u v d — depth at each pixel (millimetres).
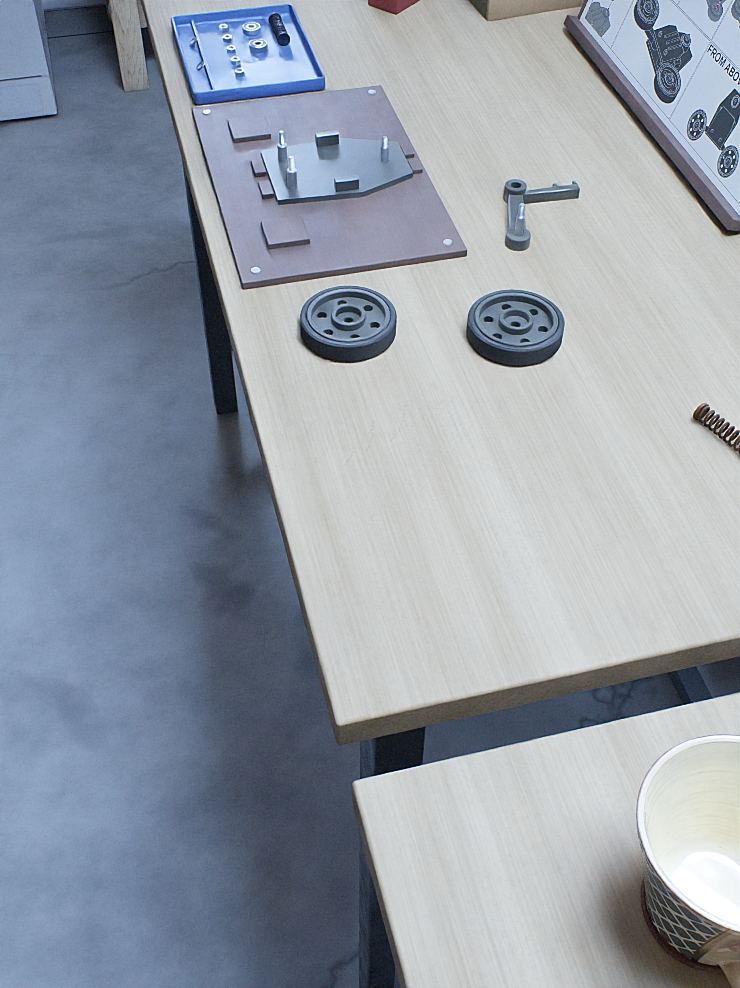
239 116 1214
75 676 1684
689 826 653
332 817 1536
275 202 1105
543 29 1372
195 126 1214
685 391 939
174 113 1233
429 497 857
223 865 1490
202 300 1865
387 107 1229
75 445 2007
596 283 1036
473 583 803
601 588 801
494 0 1367
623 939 635
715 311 1010
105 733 1620
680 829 651
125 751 1601
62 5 3135
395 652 763
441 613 785
